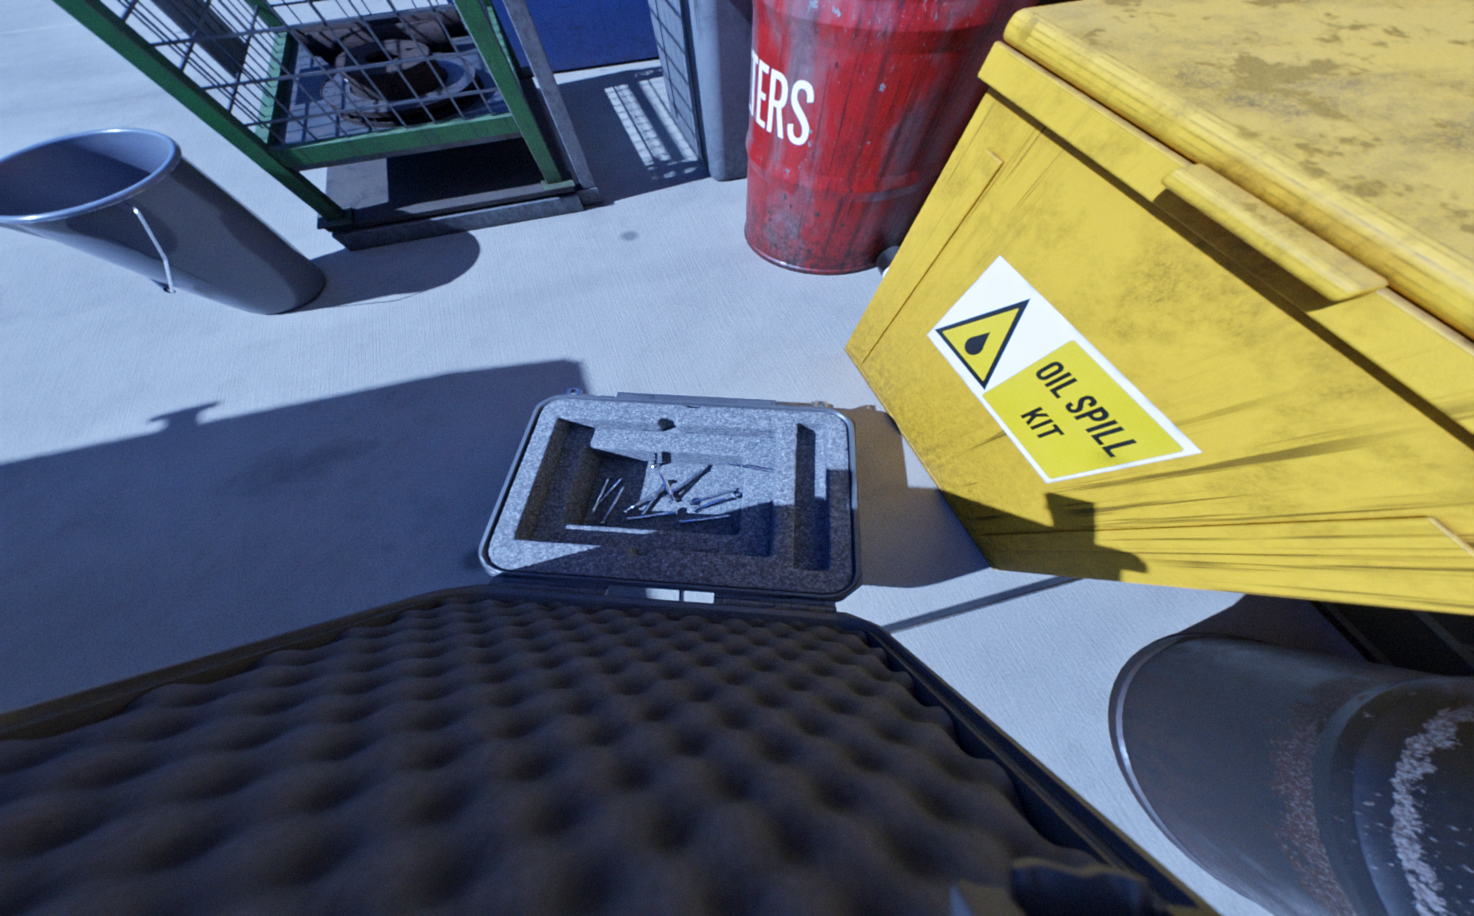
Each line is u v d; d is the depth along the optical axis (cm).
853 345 68.0
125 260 59.9
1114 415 31.5
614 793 14.7
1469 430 17.0
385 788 14.0
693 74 76.2
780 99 53.2
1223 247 21.7
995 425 44.1
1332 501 22.2
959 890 6.3
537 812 13.8
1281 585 25.8
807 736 19.3
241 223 65.0
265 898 10.2
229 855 11.2
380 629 29.8
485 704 20.3
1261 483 24.8
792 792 15.2
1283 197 19.1
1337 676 36.7
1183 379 26.4
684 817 14.0
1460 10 25.1
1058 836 14.6
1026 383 38.1
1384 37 23.8
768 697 23.4
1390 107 20.6
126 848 11.3
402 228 83.9
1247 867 34.9
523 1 57.4
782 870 12.0
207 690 20.1
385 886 10.7
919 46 43.5
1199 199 20.5
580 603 40.2
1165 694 44.1
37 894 10.2
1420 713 30.5
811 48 46.0
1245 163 19.9
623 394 54.4
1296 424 22.4
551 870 11.5
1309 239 18.4
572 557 43.8
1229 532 27.0
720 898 11.3
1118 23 25.2
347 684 21.4
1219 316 23.6
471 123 70.4
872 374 65.6
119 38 51.6
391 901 10.4
